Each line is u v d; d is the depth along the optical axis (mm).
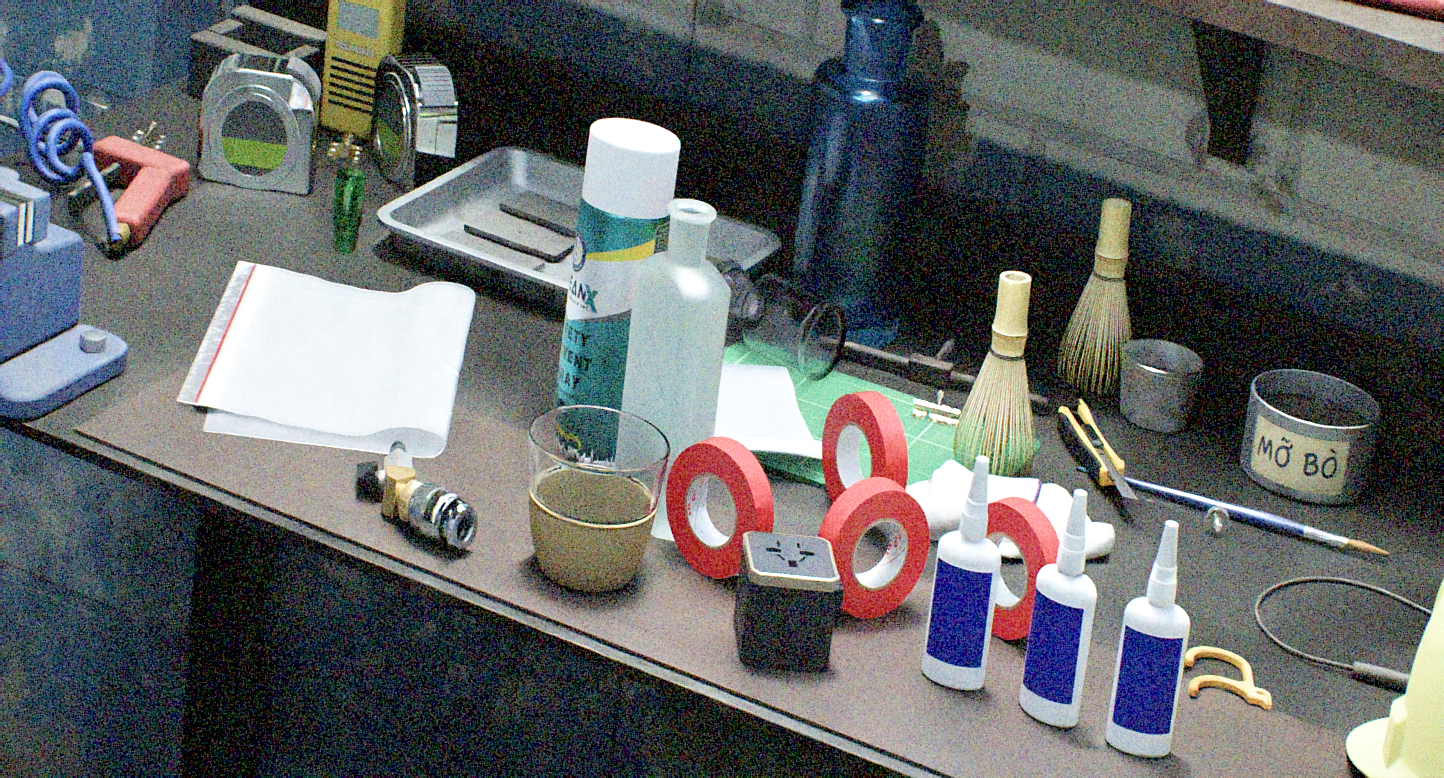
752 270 2835
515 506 2439
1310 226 2774
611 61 3011
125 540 3345
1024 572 2470
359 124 2991
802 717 2242
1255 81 2762
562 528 2323
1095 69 2824
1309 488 2631
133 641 3367
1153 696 2246
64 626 3399
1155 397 2699
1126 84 2815
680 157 2977
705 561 2389
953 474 2538
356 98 2986
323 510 2393
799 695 2266
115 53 3231
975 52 2865
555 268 2811
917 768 2213
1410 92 2716
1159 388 2696
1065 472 2623
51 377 2477
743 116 2968
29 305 2496
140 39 3216
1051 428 2688
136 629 3362
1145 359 2747
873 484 2351
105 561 3361
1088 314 2847
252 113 2851
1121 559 2510
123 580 3356
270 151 2860
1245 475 2664
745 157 2950
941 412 2660
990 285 2879
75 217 2768
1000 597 2378
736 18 2952
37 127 2797
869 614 2370
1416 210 2734
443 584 2333
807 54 2931
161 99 3011
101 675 3392
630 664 2276
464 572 2345
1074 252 2841
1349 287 2770
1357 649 2441
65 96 2842
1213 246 2812
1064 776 2224
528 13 3036
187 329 2618
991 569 2279
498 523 2414
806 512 2503
